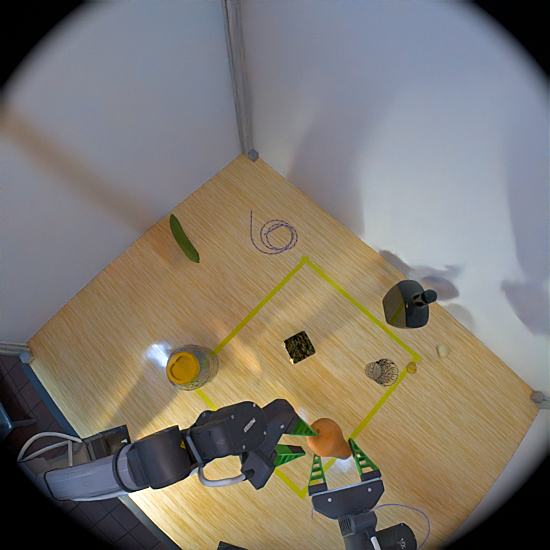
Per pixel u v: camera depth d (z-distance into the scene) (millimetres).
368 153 622
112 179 663
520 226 467
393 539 351
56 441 1433
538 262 486
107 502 1344
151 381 769
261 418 350
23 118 411
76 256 738
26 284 655
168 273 867
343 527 413
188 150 797
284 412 417
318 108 628
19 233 552
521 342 676
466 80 366
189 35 542
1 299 615
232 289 855
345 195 801
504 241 517
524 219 452
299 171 883
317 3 431
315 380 780
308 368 790
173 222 885
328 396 768
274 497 684
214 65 649
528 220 447
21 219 536
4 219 503
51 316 809
